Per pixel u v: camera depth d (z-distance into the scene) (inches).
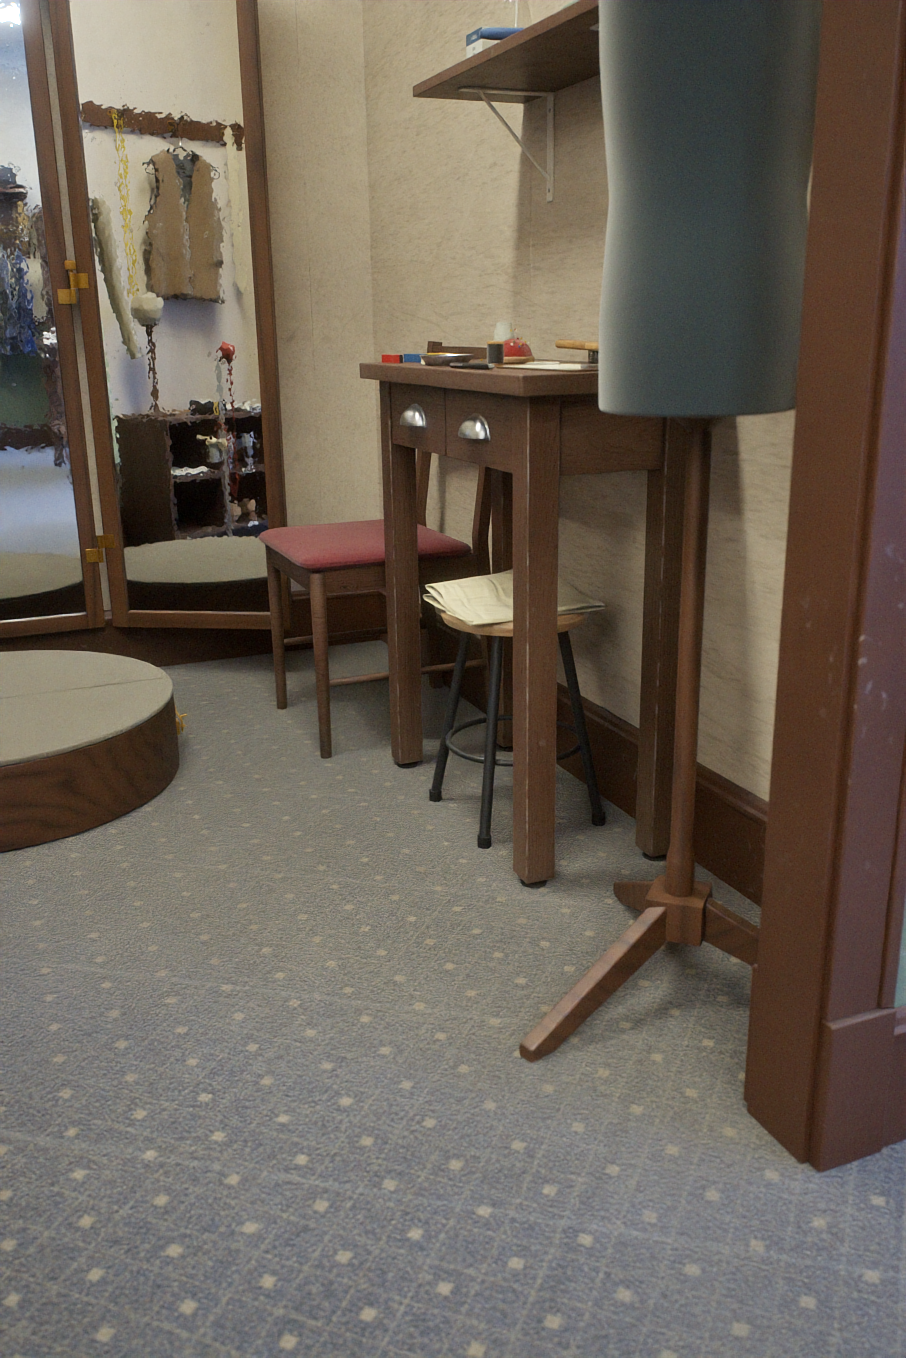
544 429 69.31
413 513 93.42
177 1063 60.24
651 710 78.54
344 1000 65.61
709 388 50.40
